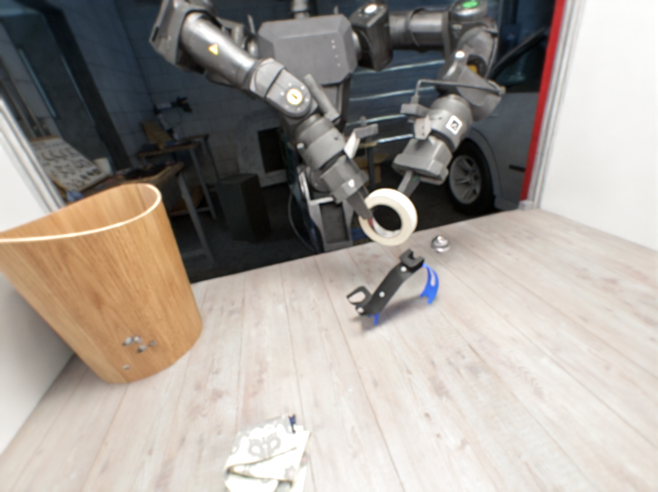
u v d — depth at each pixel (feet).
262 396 1.563
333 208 3.348
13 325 1.670
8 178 1.851
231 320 2.151
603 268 2.133
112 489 1.258
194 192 13.513
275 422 1.357
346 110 2.940
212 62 1.733
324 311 2.107
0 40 5.439
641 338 1.580
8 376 1.580
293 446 1.246
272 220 10.789
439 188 11.545
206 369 1.775
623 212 2.389
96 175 5.932
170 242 1.757
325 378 1.612
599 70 2.332
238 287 2.529
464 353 1.640
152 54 12.463
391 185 12.670
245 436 1.297
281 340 1.908
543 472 1.119
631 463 1.109
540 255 2.377
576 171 2.682
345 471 1.206
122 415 1.570
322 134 1.784
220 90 13.630
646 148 2.153
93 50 8.875
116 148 9.283
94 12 9.543
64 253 1.305
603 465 1.115
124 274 1.486
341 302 2.172
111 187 5.286
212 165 14.921
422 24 2.492
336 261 2.705
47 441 1.493
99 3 10.087
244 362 1.785
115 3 11.519
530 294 1.990
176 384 1.705
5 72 5.366
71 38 7.953
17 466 1.399
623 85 2.203
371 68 2.958
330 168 1.834
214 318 2.197
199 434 1.423
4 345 1.596
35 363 1.750
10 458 1.438
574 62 2.496
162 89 13.064
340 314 2.057
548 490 1.071
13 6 10.824
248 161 14.565
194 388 1.664
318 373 1.646
